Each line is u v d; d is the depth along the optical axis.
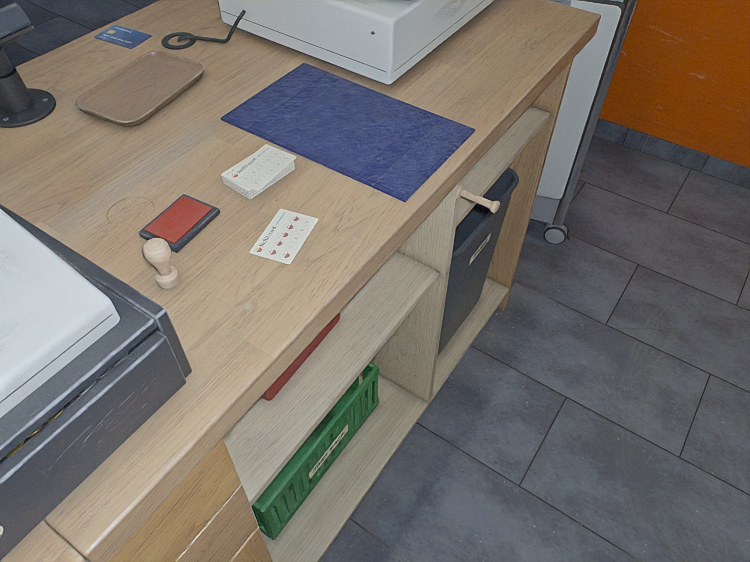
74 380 0.485
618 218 2.113
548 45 1.065
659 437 1.564
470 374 1.684
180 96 0.950
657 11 2.034
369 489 1.373
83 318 0.492
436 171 0.831
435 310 1.226
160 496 0.555
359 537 1.392
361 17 0.900
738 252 2.006
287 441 0.906
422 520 1.418
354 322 1.055
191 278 0.698
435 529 1.405
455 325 1.594
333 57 0.983
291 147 0.858
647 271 1.948
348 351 1.014
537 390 1.652
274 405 0.946
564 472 1.499
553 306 1.848
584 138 1.700
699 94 2.122
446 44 1.066
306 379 0.978
